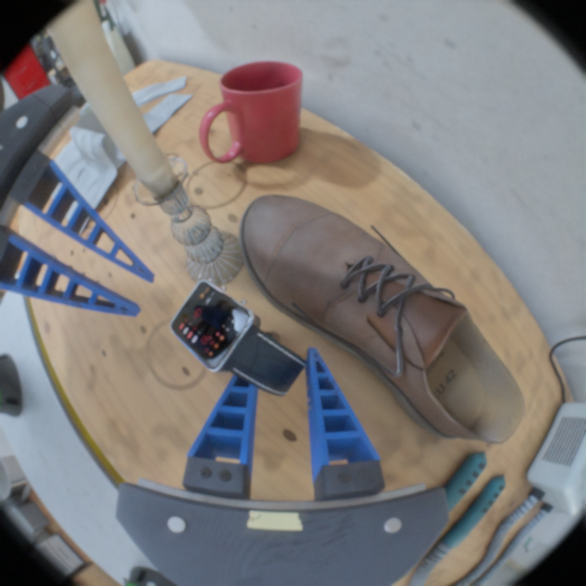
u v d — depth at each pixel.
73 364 0.194
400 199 0.248
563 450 0.117
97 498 0.220
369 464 0.075
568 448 0.111
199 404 0.194
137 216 0.237
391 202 0.247
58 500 0.193
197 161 0.256
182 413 0.191
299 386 0.201
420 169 0.257
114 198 0.244
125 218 0.237
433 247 0.235
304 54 0.216
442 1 0.059
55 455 0.230
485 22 0.052
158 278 0.220
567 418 0.146
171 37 0.288
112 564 0.158
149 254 0.226
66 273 0.069
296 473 0.180
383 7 0.101
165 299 0.215
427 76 0.149
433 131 0.200
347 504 0.067
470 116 0.151
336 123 0.296
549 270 0.180
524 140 0.120
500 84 0.098
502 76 0.089
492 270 0.232
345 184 0.250
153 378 0.197
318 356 0.133
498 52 0.071
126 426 0.183
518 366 0.204
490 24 0.050
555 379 0.197
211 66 0.334
